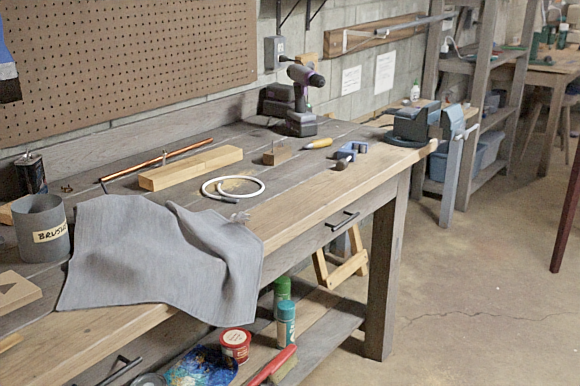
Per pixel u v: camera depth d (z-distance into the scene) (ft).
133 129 5.852
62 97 5.127
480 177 12.374
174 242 4.180
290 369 6.505
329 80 8.702
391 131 6.558
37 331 3.294
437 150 12.319
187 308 3.682
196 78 6.365
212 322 3.942
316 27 8.082
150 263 3.762
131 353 3.737
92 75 5.312
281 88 7.117
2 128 4.764
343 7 8.534
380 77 9.958
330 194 5.088
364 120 9.491
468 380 7.269
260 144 6.308
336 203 5.018
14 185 4.983
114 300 3.553
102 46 5.319
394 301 7.335
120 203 4.387
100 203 4.292
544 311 8.634
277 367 6.270
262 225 4.522
